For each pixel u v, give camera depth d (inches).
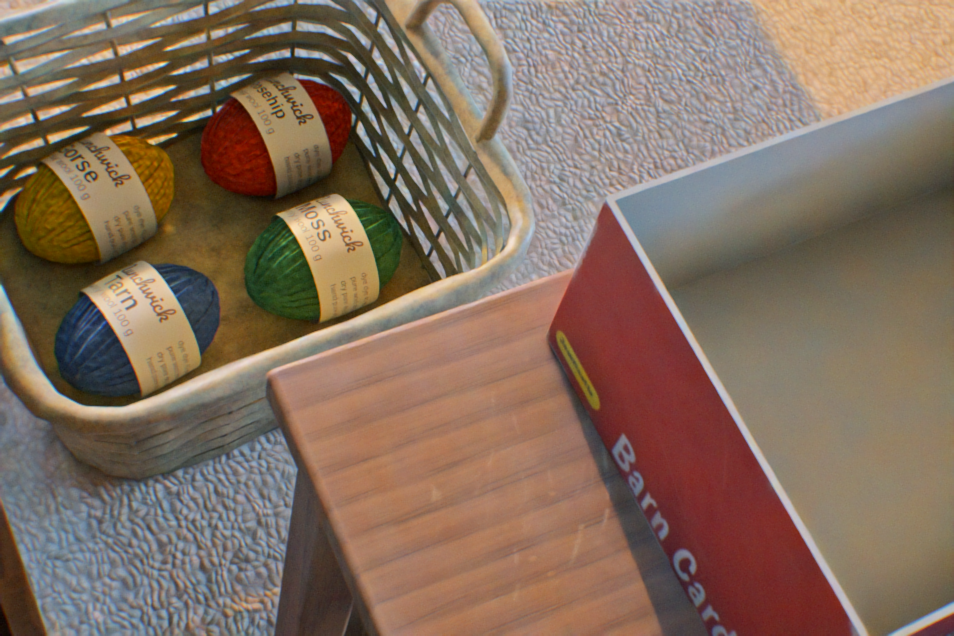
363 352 22.87
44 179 39.45
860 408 23.72
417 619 21.12
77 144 40.10
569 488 22.42
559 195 45.69
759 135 48.03
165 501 39.26
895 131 22.58
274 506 39.69
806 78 49.43
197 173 43.56
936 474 23.41
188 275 39.18
